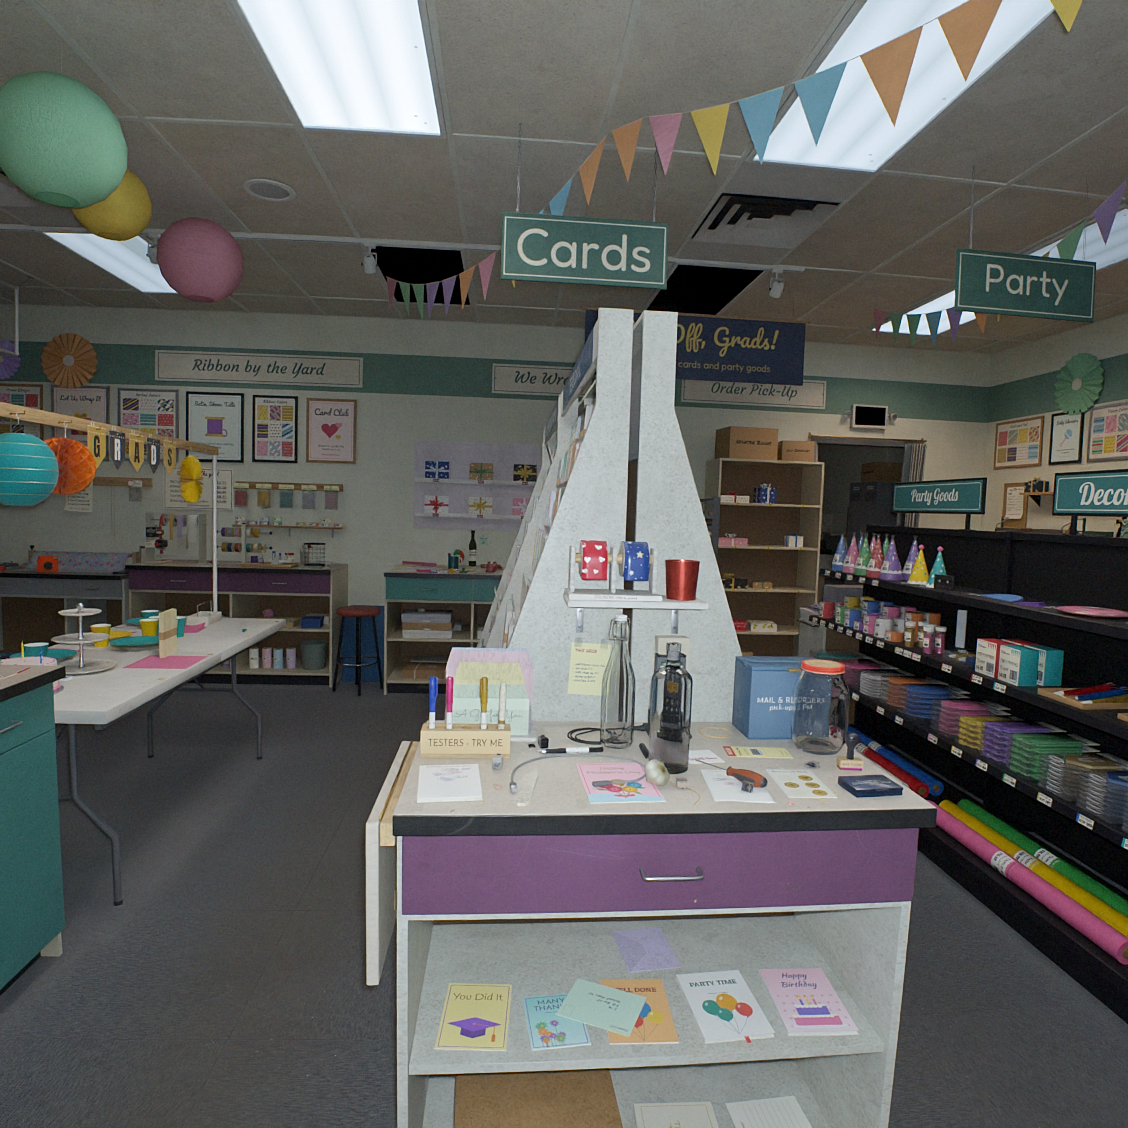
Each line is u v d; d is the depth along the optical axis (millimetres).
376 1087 1646
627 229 2760
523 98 2544
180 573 5145
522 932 1580
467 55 2299
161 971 2022
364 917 2355
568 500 1587
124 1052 1704
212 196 3412
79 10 2072
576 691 1621
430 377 5751
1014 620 2966
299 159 3042
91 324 5483
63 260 4383
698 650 1640
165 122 2735
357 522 5786
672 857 1157
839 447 9045
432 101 2545
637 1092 1531
